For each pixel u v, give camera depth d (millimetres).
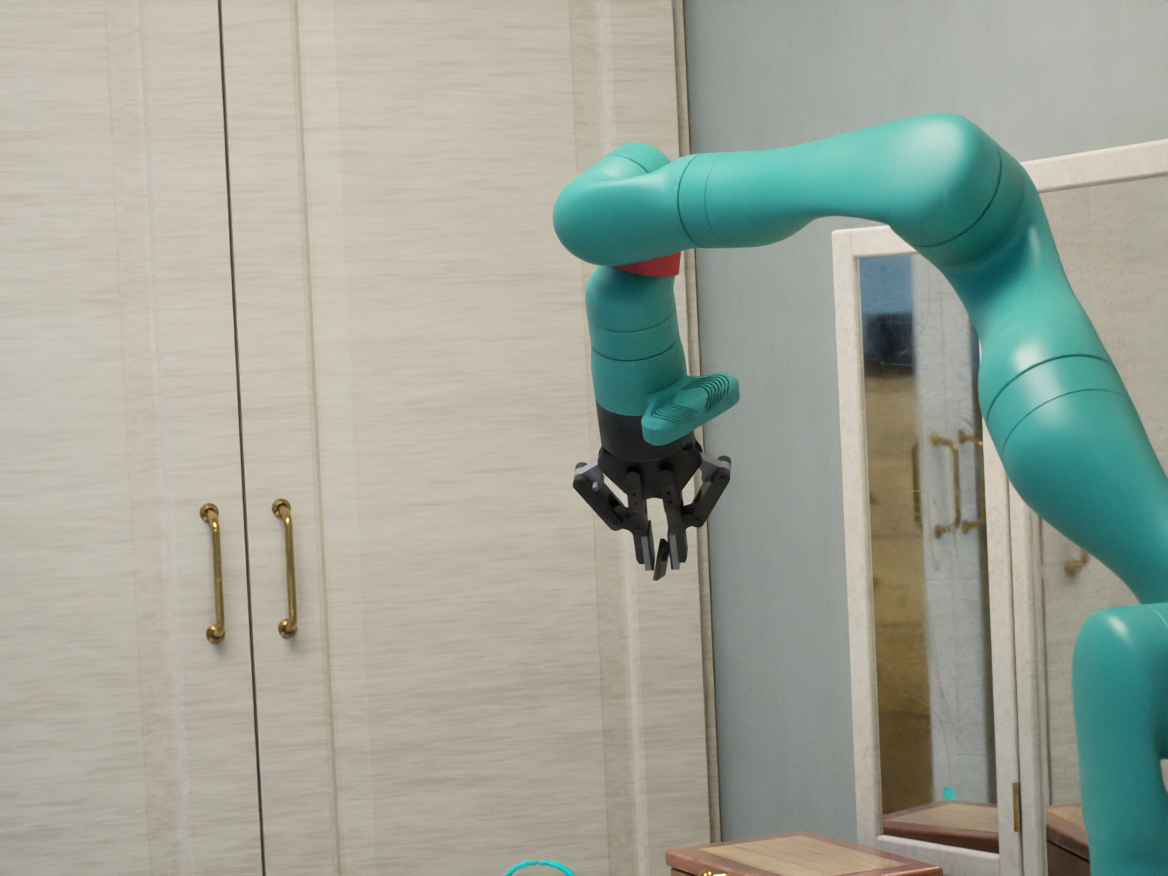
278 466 3090
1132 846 1677
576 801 3199
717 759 3275
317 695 3109
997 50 2479
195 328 3060
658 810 3227
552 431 3181
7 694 3012
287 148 3084
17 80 3000
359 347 3114
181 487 3060
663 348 2239
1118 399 1813
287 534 3056
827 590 2927
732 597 3197
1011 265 1955
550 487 3181
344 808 3128
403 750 3140
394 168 3121
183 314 3056
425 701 3145
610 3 3187
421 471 3138
